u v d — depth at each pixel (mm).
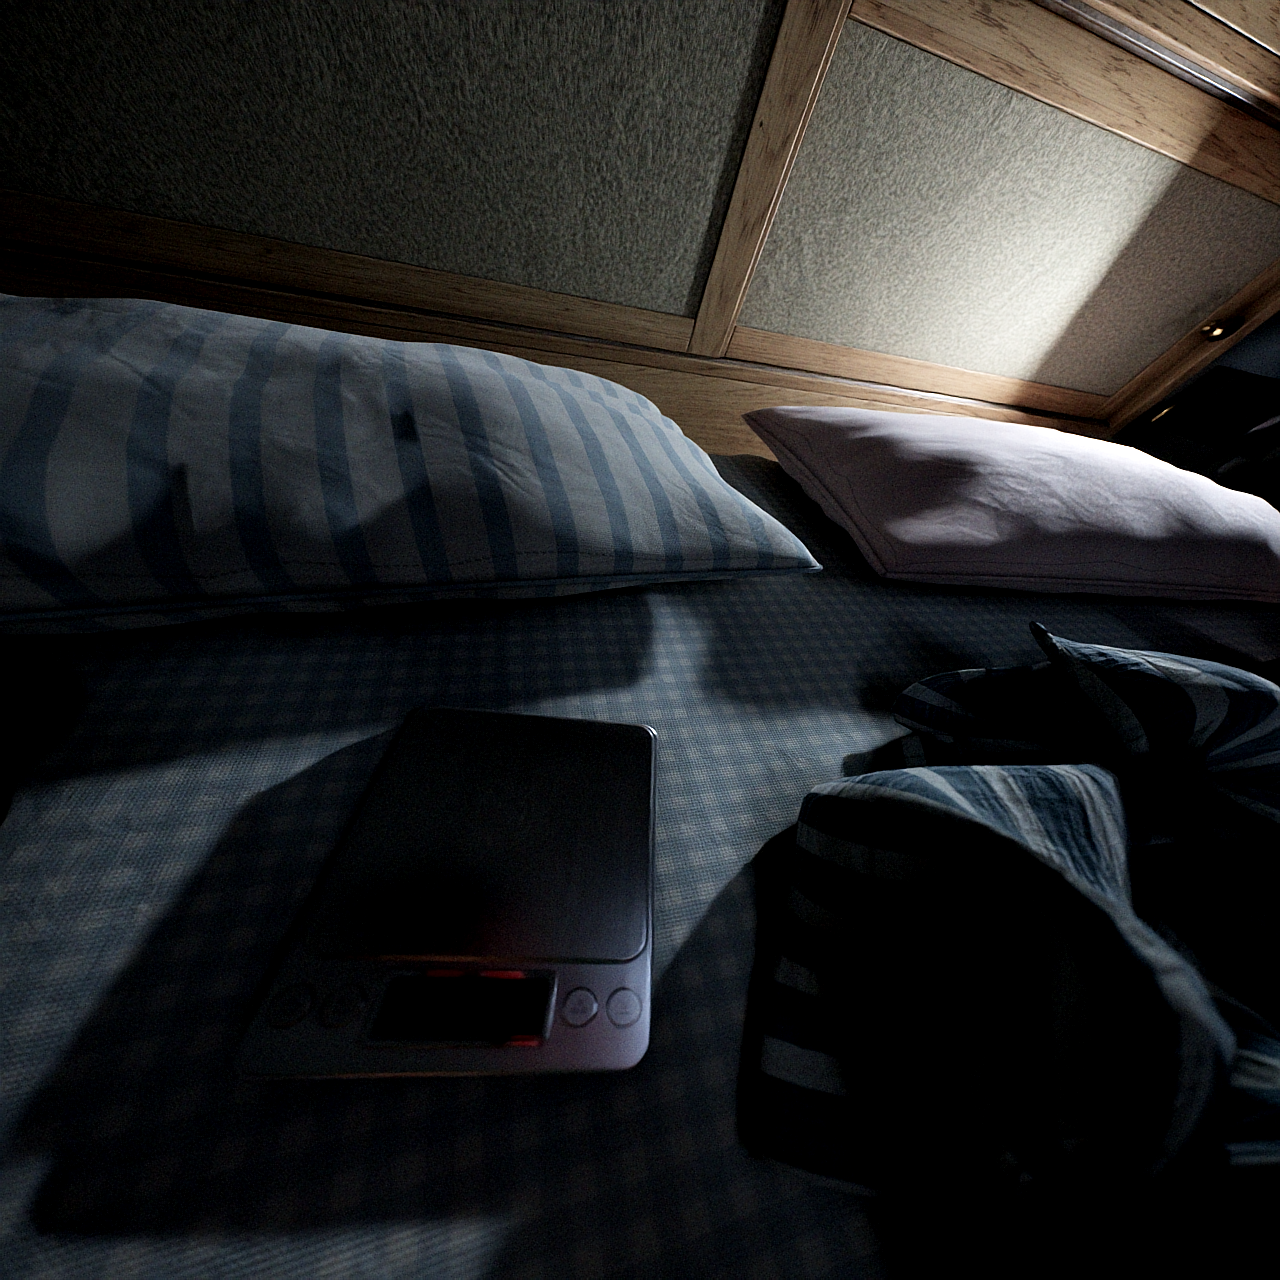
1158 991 96
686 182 382
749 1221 123
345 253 390
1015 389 643
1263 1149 88
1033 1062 103
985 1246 126
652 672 270
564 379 346
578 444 245
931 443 396
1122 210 461
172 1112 119
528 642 269
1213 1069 89
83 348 204
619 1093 137
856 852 161
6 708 188
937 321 538
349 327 436
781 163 378
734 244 425
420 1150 122
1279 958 158
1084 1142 94
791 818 215
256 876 161
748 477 539
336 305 419
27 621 170
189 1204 110
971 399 652
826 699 280
